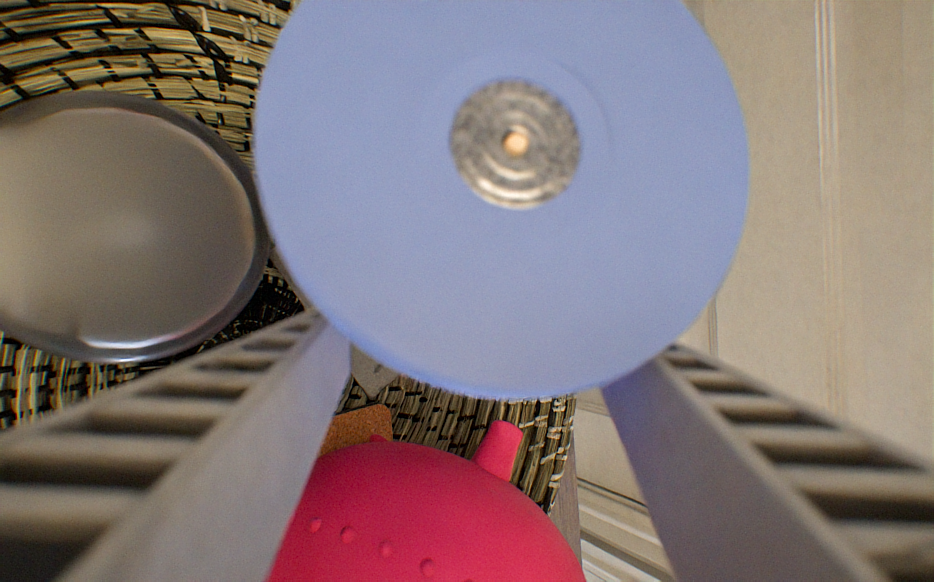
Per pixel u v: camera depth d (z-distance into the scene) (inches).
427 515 6.56
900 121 16.52
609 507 26.84
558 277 2.80
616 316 2.81
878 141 17.11
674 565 2.50
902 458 2.03
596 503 27.54
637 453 3.08
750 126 20.21
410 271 2.69
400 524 6.46
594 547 27.54
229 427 1.99
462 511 6.69
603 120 2.96
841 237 18.22
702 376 2.76
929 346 16.31
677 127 3.01
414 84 2.83
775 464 2.16
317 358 3.07
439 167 2.80
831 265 18.40
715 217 2.97
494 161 2.84
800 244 19.07
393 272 2.68
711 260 2.93
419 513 6.57
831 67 18.02
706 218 2.96
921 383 16.54
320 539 6.54
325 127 2.73
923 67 15.95
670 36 3.08
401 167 2.76
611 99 2.98
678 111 3.02
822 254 18.51
